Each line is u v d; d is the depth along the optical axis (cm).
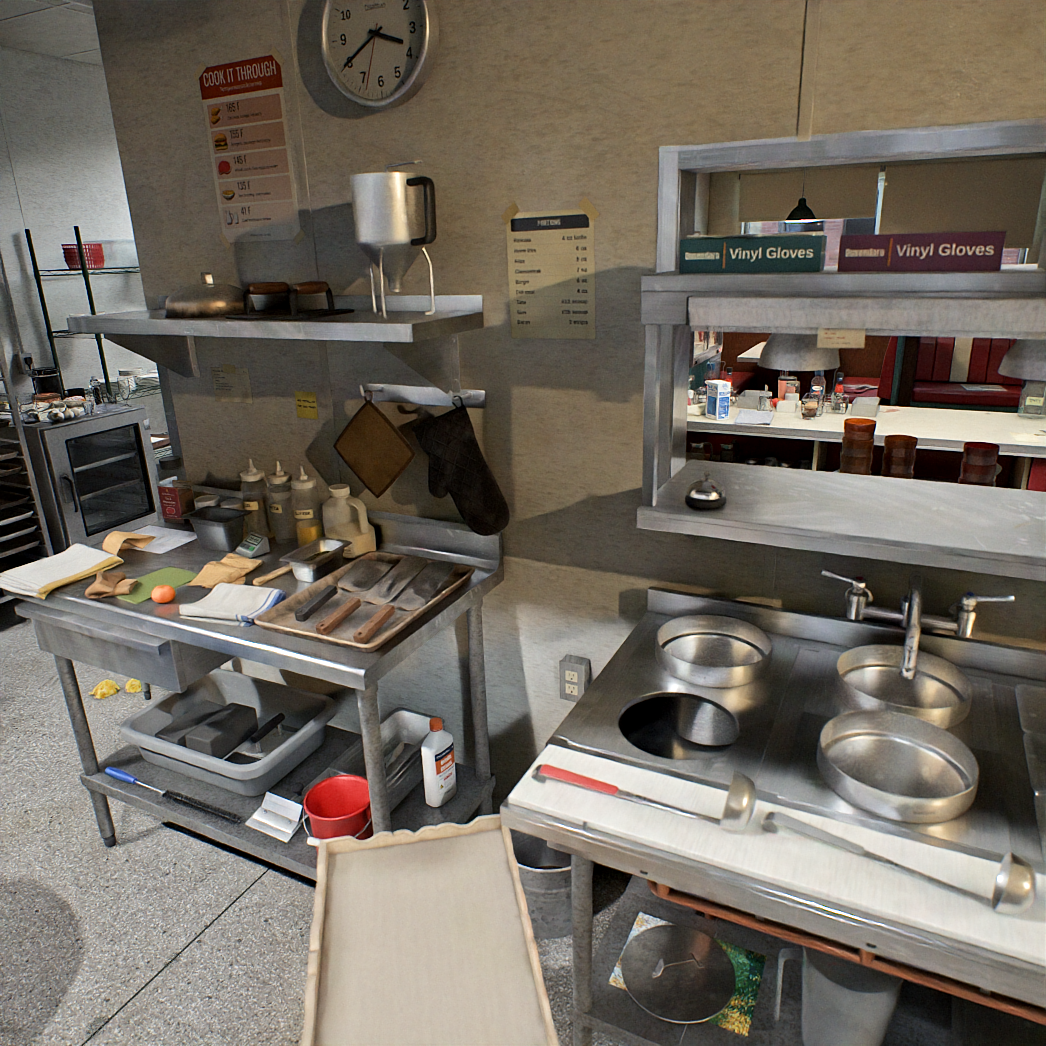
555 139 168.3
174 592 190.4
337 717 258.1
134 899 220.0
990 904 102.4
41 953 203.3
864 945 123.9
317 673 162.4
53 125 443.3
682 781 128.5
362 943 111.6
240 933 208.0
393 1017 100.6
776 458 379.0
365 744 171.0
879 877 107.9
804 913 106.6
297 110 193.7
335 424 219.8
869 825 118.3
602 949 176.9
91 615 192.8
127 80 214.6
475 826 131.8
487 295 186.8
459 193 181.9
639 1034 157.5
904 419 359.2
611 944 178.1
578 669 203.7
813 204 710.4
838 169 693.5
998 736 138.2
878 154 143.1
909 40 135.9
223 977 195.4
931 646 162.2
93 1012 186.9
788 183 714.0
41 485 390.9
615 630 200.1
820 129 146.1
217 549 222.0
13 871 231.1
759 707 148.6
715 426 362.9
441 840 130.8
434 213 165.9
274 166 202.0
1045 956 95.2
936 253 126.7
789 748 136.8
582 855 144.5
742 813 112.6
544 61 164.2
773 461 377.1
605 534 192.8
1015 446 311.7
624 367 177.4
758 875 109.7
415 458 211.2
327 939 112.4
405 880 122.6
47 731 299.8
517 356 188.4
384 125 184.9
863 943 123.9
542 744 222.7
